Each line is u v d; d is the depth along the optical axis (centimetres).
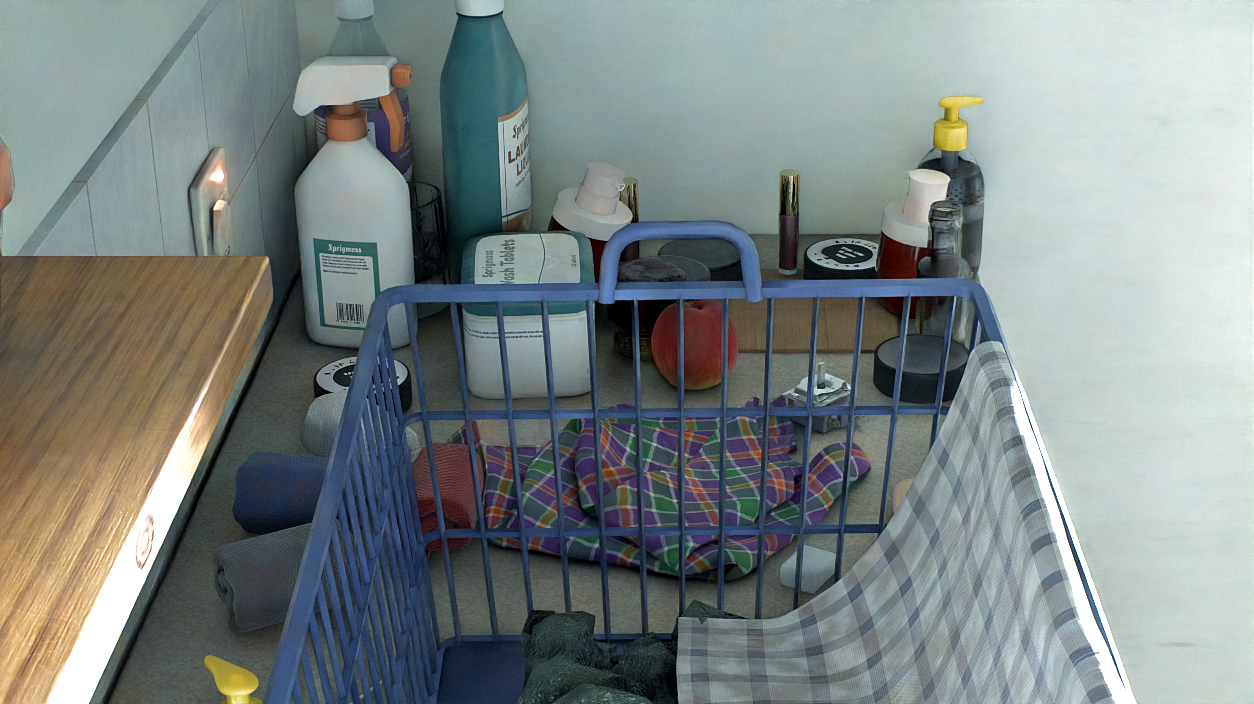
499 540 150.2
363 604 113.9
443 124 181.4
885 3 192.7
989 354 121.6
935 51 194.4
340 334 180.0
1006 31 193.4
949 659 114.0
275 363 178.4
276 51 186.6
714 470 158.4
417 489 147.7
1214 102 195.4
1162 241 201.4
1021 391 117.7
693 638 127.8
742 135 198.5
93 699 132.7
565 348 170.0
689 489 154.0
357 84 171.6
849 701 119.6
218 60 165.1
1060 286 203.7
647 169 200.3
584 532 136.8
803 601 144.1
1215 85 194.7
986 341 123.1
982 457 117.7
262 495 150.1
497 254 176.4
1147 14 192.2
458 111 179.6
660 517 149.1
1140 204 199.9
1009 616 106.0
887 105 196.7
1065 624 97.1
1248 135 196.6
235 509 150.6
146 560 64.8
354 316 179.0
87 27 134.1
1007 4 192.3
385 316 129.0
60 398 71.7
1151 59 193.9
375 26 195.4
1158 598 217.9
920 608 120.7
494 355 170.0
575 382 171.5
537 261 175.0
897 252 180.6
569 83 197.0
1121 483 212.4
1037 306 204.7
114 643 61.4
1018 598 105.0
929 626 118.2
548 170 200.7
